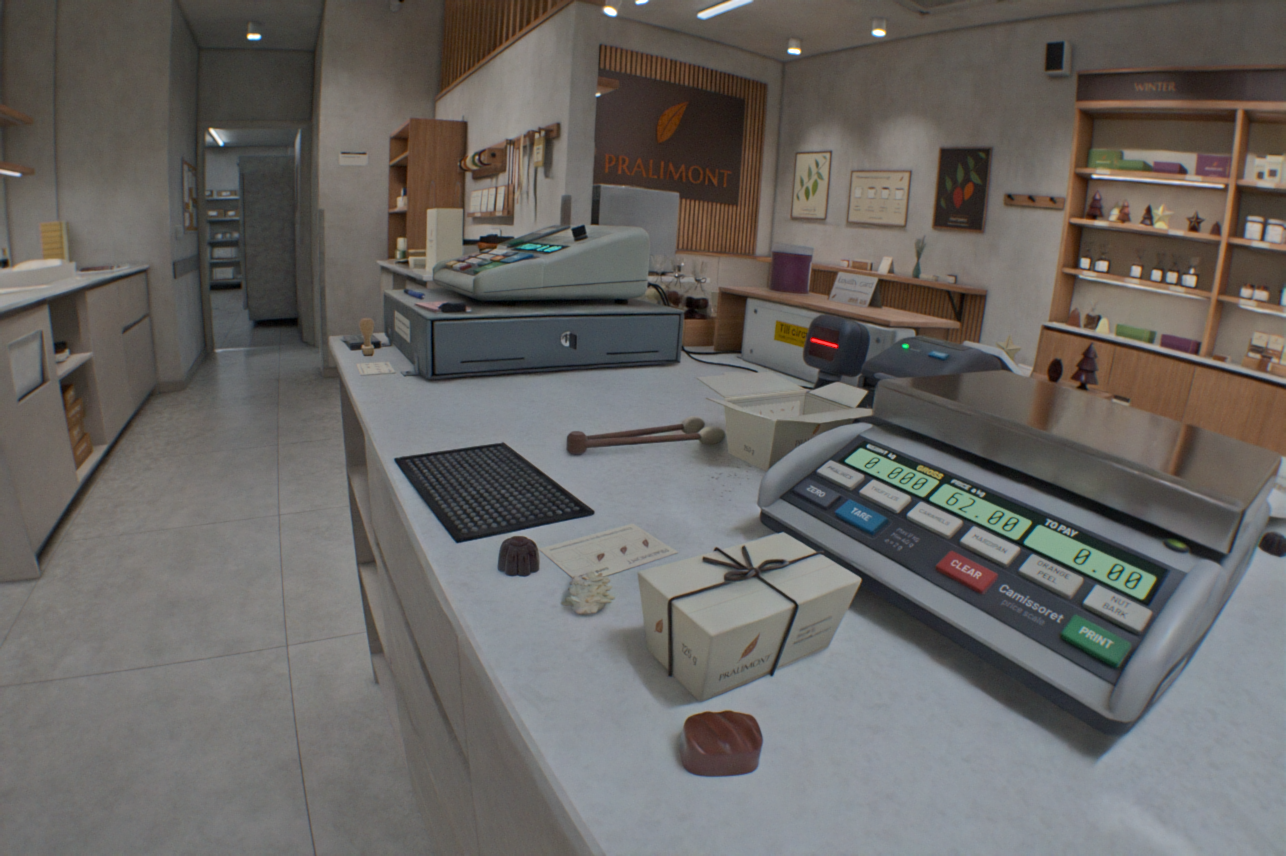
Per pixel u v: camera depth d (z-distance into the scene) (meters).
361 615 1.753
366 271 4.406
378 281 4.473
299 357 5.119
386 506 0.720
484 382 0.908
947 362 0.693
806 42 4.877
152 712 1.238
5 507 1.552
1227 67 2.250
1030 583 0.318
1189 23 2.530
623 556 0.443
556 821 0.298
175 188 3.780
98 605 1.586
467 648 0.352
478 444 0.653
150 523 2.122
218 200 10.367
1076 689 0.259
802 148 5.566
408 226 3.598
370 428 0.682
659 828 0.226
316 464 2.845
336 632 1.660
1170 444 0.373
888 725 0.283
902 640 0.353
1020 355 3.980
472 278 0.979
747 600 0.306
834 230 5.388
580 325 0.975
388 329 1.159
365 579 1.308
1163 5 2.628
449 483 0.545
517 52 2.777
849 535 0.408
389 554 0.755
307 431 3.289
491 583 0.399
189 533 2.090
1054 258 3.646
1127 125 3.013
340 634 1.653
